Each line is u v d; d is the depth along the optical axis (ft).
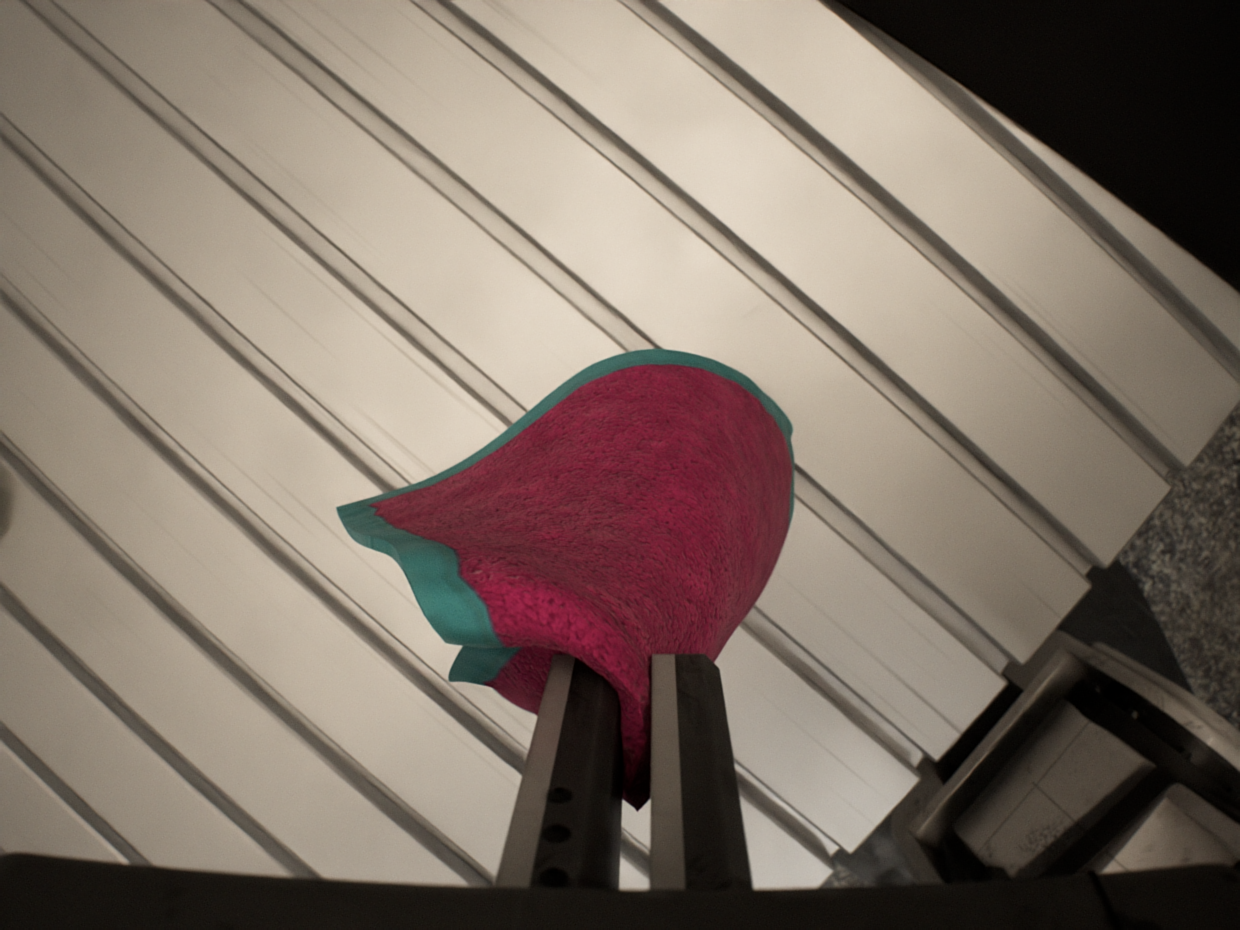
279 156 1.244
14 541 1.290
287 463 1.266
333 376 1.257
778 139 1.216
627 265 1.233
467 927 0.187
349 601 1.313
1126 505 1.222
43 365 1.274
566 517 0.518
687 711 0.348
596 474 0.580
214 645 1.325
